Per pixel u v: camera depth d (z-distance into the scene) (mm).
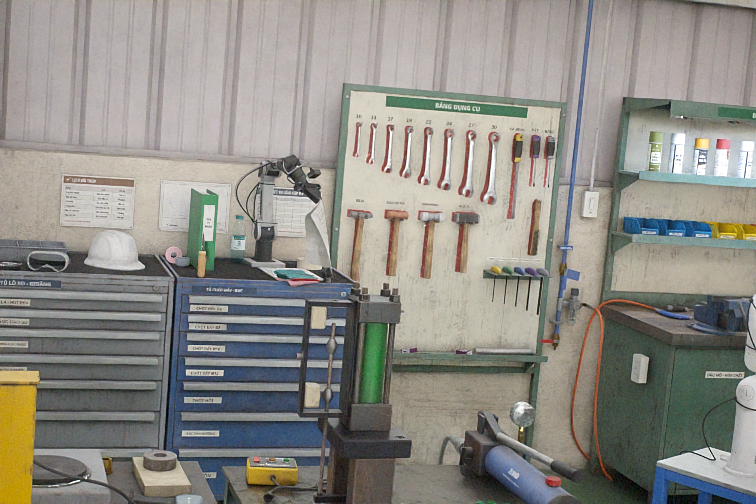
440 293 5776
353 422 2939
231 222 5477
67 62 5336
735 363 5541
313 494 3164
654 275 6098
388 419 2964
